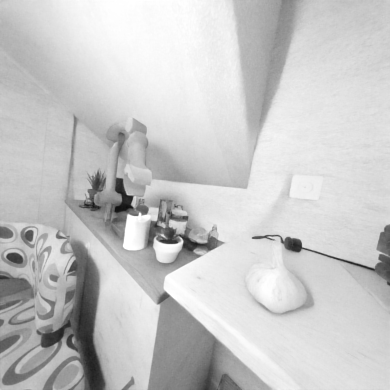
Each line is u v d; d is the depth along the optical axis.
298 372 0.088
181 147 0.692
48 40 0.510
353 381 0.088
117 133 0.649
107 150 1.133
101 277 0.492
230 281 0.174
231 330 0.110
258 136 0.540
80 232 0.798
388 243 0.237
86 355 0.550
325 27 0.430
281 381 0.087
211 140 0.561
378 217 0.345
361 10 0.383
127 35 0.377
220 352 0.591
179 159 0.797
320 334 0.119
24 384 0.313
